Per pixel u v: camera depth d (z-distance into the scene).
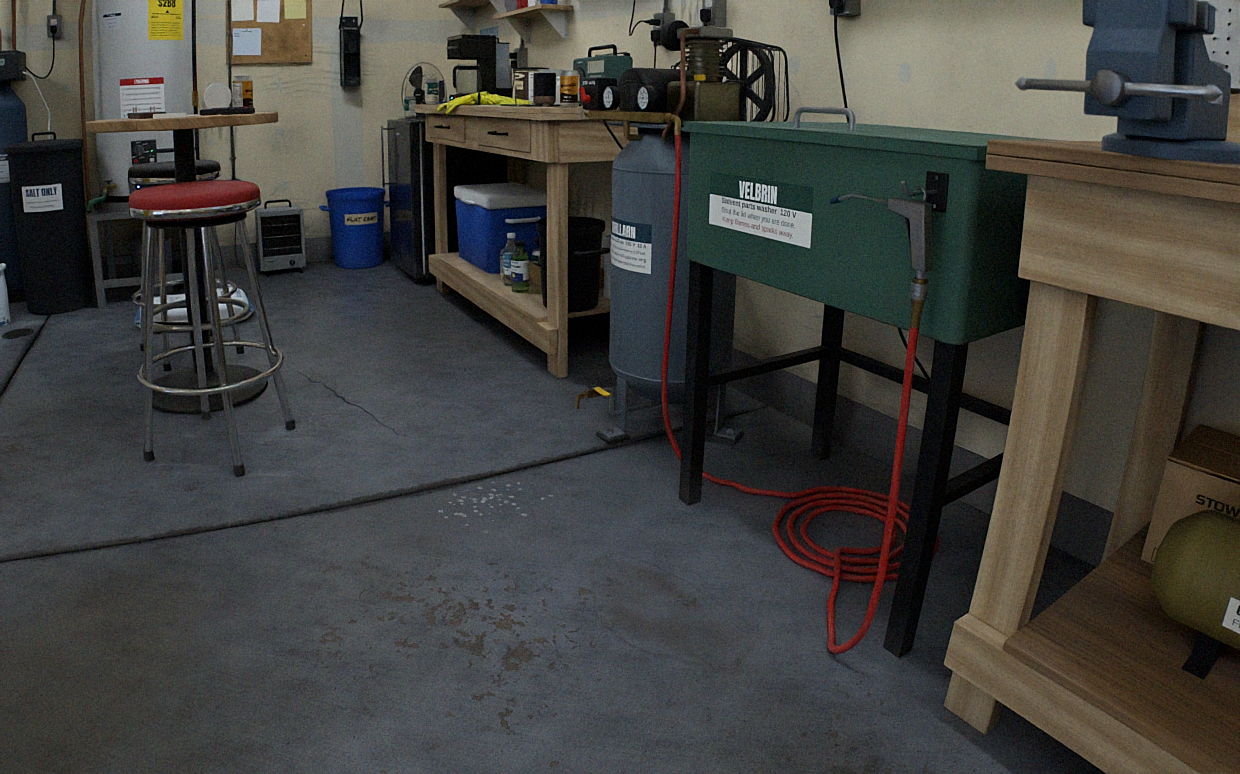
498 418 2.266
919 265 1.062
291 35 4.105
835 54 1.993
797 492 1.787
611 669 1.209
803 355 1.875
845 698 1.110
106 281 3.273
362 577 1.452
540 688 1.161
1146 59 0.615
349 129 4.375
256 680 1.126
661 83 2.078
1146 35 0.620
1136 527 1.244
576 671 1.204
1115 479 1.355
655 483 1.877
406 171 3.786
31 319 3.059
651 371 2.031
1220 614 0.780
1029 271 0.895
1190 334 1.152
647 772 0.979
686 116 1.918
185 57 3.415
